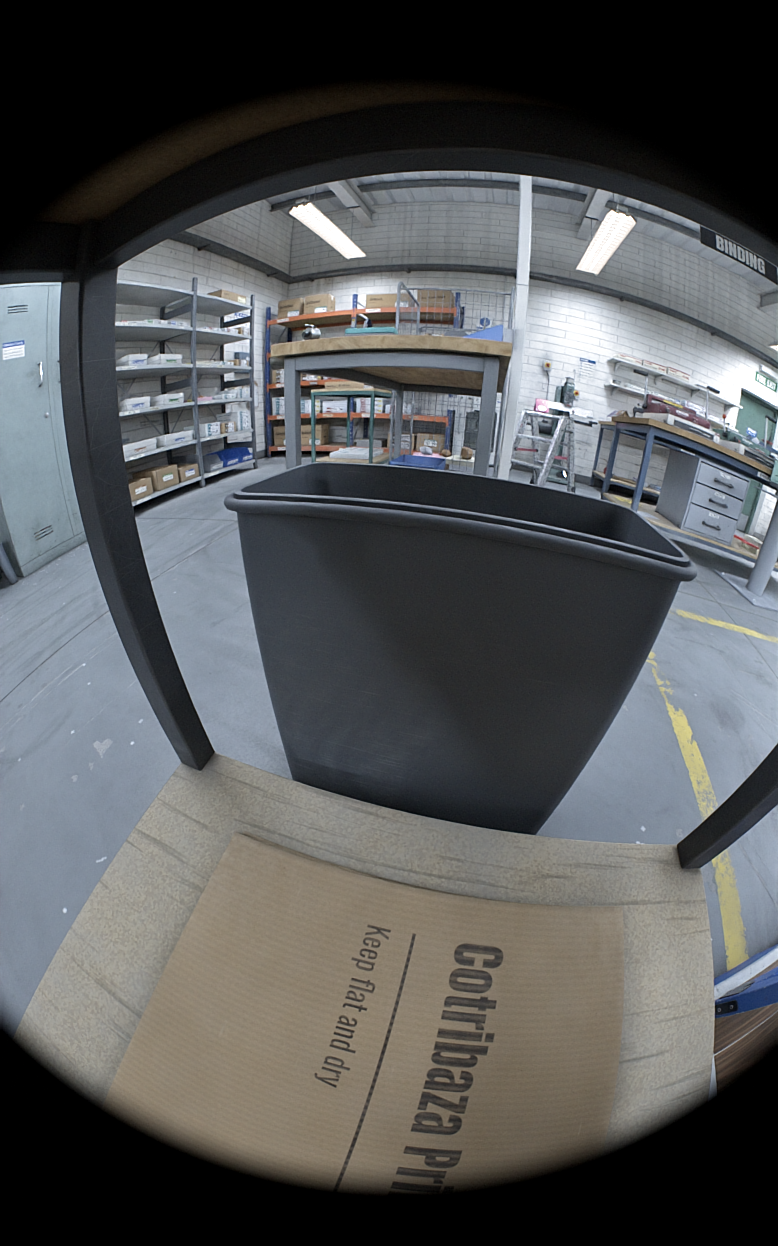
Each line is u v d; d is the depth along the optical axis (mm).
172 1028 158
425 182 1948
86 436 193
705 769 680
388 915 295
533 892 325
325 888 315
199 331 2141
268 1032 181
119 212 86
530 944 264
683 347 2712
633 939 258
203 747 434
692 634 1218
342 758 470
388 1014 210
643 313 2659
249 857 332
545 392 3679
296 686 412
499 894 326
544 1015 199
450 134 59
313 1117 113
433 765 431
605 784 678
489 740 383
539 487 394
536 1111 112
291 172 83
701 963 207
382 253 3006
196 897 293
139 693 821
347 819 401
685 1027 148
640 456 3738
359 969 246
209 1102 103
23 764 558
